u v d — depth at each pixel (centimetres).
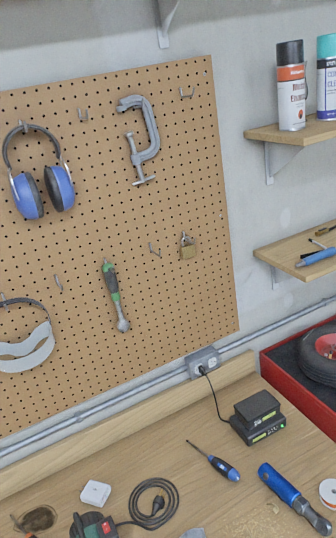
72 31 88.9
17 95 86.0
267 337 148.3
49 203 96.2
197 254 119.5
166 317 122.1
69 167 95.5
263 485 109.8
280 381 140.8
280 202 130.2
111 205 103.0
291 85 100.6
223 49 105.2
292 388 135.2
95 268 106.8
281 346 150.3
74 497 115.3
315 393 128.3
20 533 108.5
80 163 96.3
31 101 87.5
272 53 111.7
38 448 120.6
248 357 143.8
